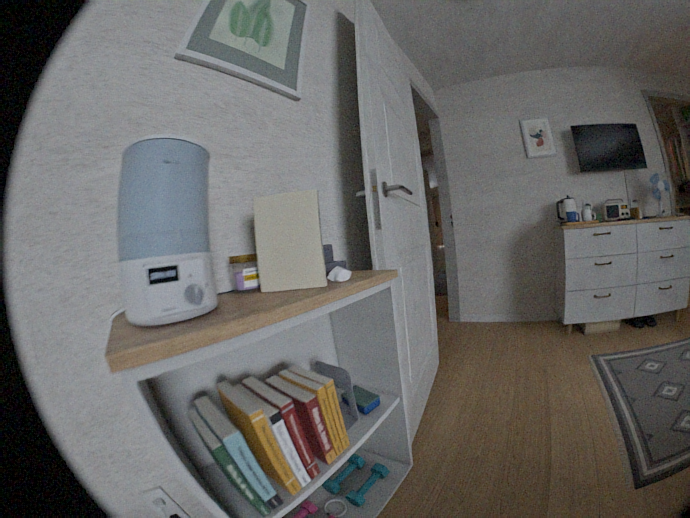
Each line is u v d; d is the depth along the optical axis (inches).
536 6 36.16
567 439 23.90
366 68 27.76
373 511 16.97
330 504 17.70
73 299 5.28
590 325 55.77
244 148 20.31
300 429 13.11
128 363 4.58
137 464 4.99
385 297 24.79
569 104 63.95
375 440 27.59
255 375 18.57
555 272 73.09
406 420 25.03
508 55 61.78
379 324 25.41
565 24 39.52
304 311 13.90
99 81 4.85
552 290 73.82
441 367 58.22
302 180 27.58
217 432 8.59
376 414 21.78
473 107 81.73
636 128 48.85
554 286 73.43
